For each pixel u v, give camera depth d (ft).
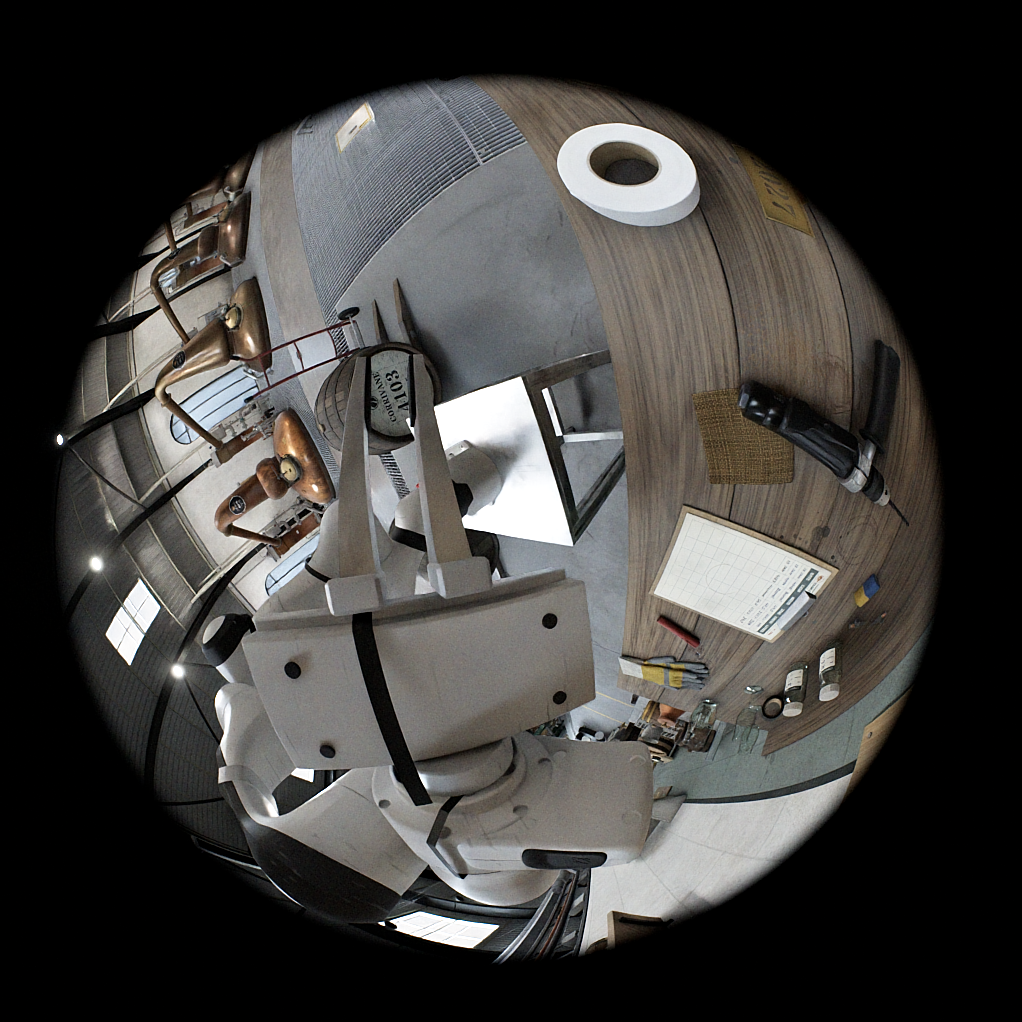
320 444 16.806
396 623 0.272
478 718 0.281
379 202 2.960
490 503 2.361
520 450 1.842
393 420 4.689
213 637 0.773
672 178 0.226
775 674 1.141
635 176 0.341
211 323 8.599
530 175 1.743
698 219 0.362
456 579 0.297
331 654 0.238
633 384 1.022
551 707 0.315
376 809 0.306
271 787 0.373
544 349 3.885
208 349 9.336
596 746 0.309
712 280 0.523
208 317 9.493
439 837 0.165
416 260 3.859
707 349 0.720
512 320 3.844
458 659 0.285
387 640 0.262
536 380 1.622
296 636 0.229
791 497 0.747
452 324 4.549
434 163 1.884
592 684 0.341
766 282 0.369
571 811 0.191
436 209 2.791
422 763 0.244
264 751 0.460
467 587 0.300
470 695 0.283
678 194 0.272
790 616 0.897
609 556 5.683
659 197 0.323
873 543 0.395
